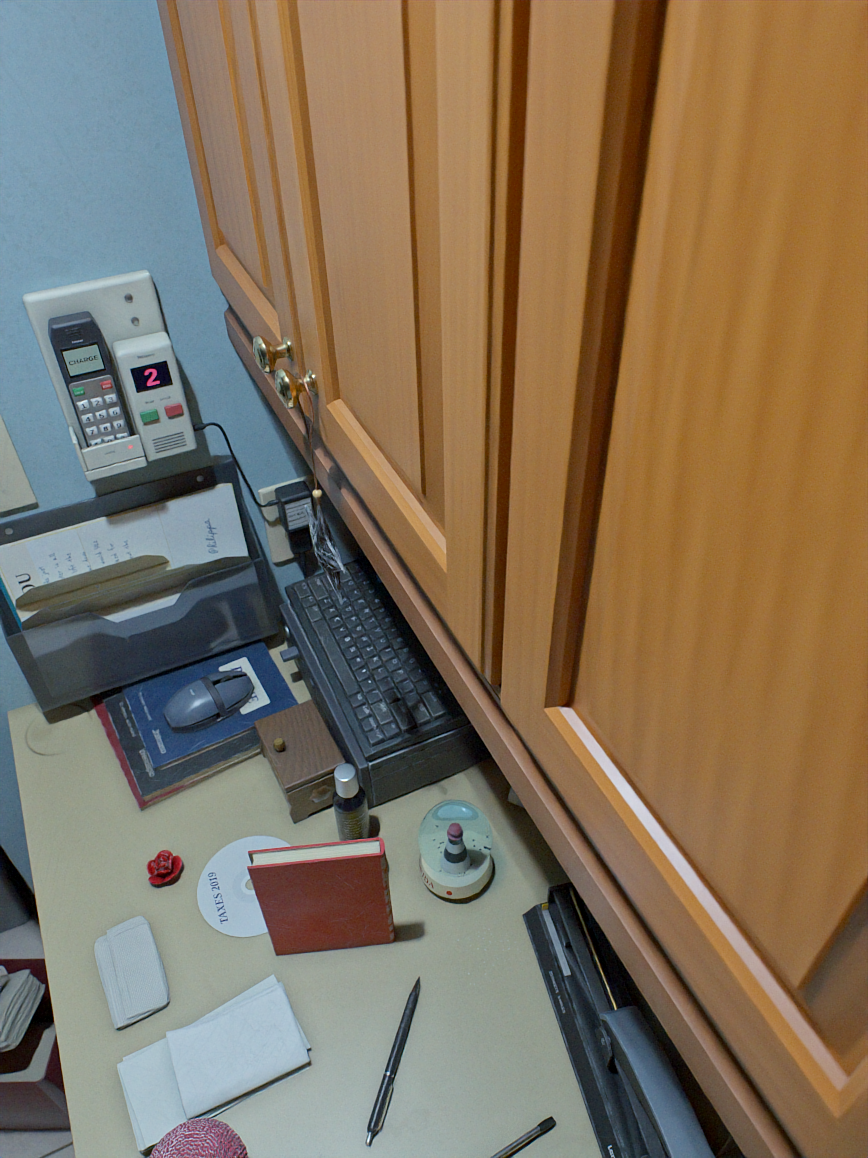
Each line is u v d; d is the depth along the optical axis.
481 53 0.299
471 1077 0.837
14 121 0.769
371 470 0.583
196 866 1.000
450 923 0.946
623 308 0.287
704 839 0.330
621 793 0.393
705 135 0.219
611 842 0.409
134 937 0.931
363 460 0.593
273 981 0.898
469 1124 0.808
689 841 0.342
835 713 0.241
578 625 0.391
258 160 0.598
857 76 0.176
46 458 0.973
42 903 0.972
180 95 0.763
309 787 1.005
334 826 1.033
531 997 0.889
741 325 0.228
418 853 1.006
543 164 0.286
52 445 0.967
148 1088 0.826
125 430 0.948
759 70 0.198
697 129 0.220
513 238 0.333
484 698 0.560
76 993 0.901
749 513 0.248
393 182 0.404
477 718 0.572
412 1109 0.818
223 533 1.122
